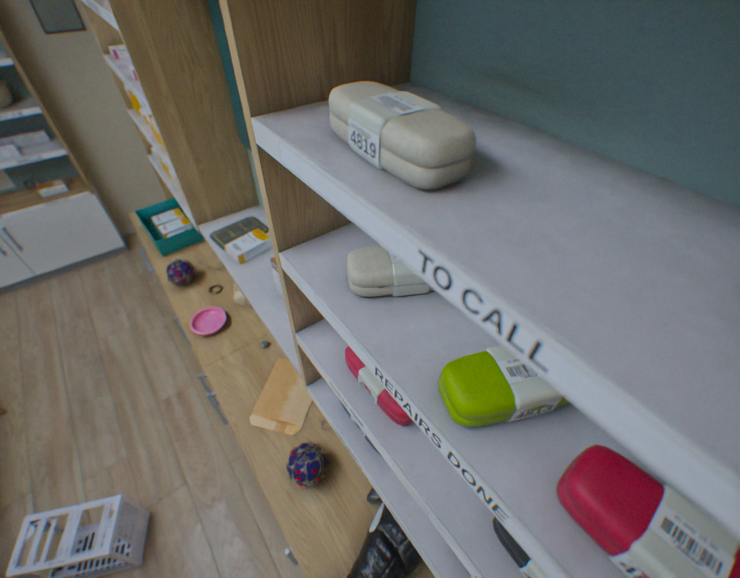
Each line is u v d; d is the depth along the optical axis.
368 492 0.909
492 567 0.439
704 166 0.294
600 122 0.341
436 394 0.385
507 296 0.212
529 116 0.394
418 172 0.279
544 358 0.199
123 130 2.664
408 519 0.646
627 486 0.282
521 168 0.327
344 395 0.599
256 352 1.204
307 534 0.844
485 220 0.267
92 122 2.528
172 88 0.989
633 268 0.231
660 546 0.254
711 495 0.154
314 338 0.681
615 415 0.177
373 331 0.444
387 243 0.281
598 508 0.273
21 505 1.654
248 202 1.338
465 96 0.448
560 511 0.308
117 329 2.385
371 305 0.474
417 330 0.446
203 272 1.477
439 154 0.267
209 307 1.302
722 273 0.229
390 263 0.465
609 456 0.299
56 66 2.260
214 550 1.548
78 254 2.681
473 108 0.436
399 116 0.292
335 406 0.797
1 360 2.203
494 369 0.355
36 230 2.436
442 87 0.470
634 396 0.167
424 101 0.317
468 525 0.470
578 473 0.291
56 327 2.391
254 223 1.277
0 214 2.269
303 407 1.064
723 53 0.259
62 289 2.638
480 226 0.261
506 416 0.346
